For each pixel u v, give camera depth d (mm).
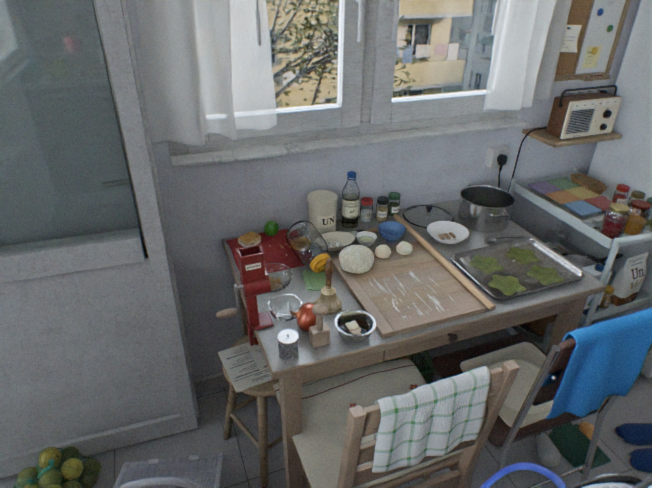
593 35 1940
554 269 1629
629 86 2004
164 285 1584
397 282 1530
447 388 1036
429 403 1026
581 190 2003
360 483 1154
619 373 1322
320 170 1811
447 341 1470
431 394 1024
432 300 1454
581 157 2263
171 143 1600
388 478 1301
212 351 2047
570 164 2260
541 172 2219
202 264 1828
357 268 1550
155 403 1835
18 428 1692
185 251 1776
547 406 1521
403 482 1307
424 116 1867
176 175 1627
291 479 1516
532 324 2329
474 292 1467
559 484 438
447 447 1126
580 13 1868
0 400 1614
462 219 1876
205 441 1917
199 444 1905
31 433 1720
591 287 1552
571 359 1177
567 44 1910
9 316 1481
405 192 2000
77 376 1665
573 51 1922
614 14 1927
